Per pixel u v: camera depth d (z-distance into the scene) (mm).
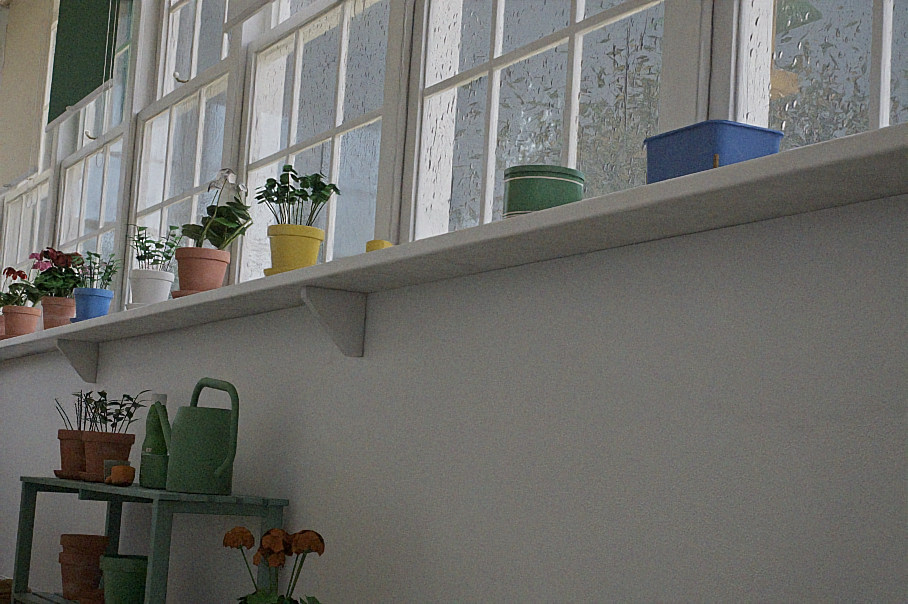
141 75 4951
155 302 4088
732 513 1979
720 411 2024
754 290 1990
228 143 4026
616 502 2214
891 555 1725
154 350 4314
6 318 5488
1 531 5794
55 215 5798
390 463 2890
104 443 3928
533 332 2475
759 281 1983
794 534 1871
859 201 1830
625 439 2211
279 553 2703
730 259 2041
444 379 2732
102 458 3930
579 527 2293
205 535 3764
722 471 2007
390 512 2866
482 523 2554
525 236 2243
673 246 2159
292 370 3379
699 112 2192
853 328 1819
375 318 3022
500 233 2271
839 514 1805
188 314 3744
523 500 2445
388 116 3141
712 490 2021
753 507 1944
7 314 5483
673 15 2271
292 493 3301
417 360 2836
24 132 6155
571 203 2105
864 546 1763
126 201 4889
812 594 1831
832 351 1846
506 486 2497
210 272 3714
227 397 3734
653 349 2174
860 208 1831
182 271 3722
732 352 2016
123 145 4960
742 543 1955
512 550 2458
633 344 2220
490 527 2529
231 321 3770
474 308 2662
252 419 3566
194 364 3987
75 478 4165
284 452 3367
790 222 1941
